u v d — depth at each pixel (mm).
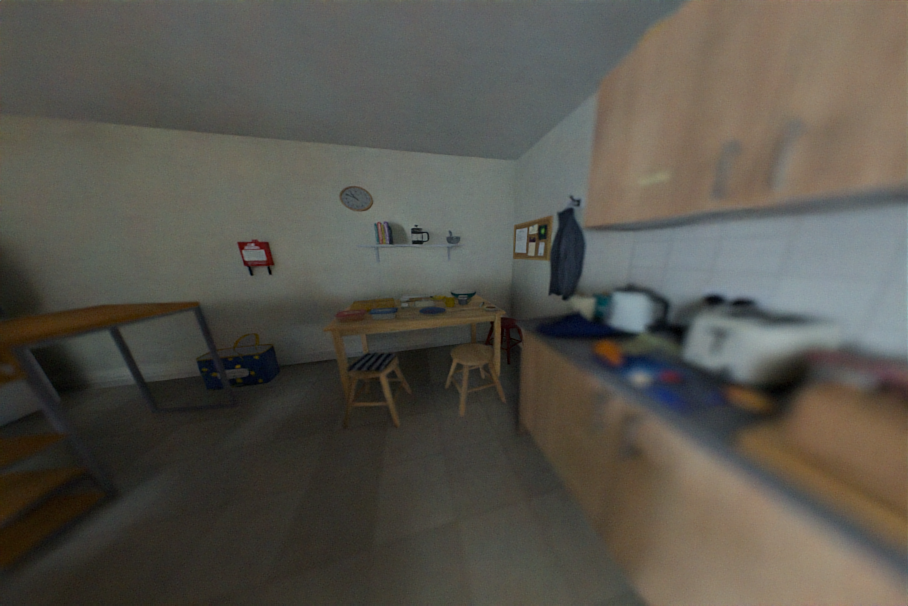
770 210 560
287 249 1782
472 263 2207
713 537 397
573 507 850
